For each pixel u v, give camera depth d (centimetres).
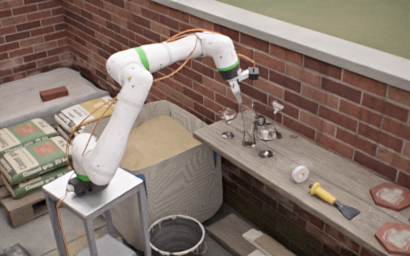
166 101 339.0
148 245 248.6
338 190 211.1
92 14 405.2
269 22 258.6
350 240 249.3
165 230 280.0
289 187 213.9
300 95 243.6
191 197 296.6
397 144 206.9
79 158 207.9
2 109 399.7
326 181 217.0
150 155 301.1
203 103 316.7
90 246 217.8
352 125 223.0
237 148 243.1
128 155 306.7
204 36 221.5
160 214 285.7
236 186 317.5
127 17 358.8
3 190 330.9
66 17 452.8
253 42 257.9
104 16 388.9
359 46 223.9
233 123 265.4
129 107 194.6
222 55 214.6
